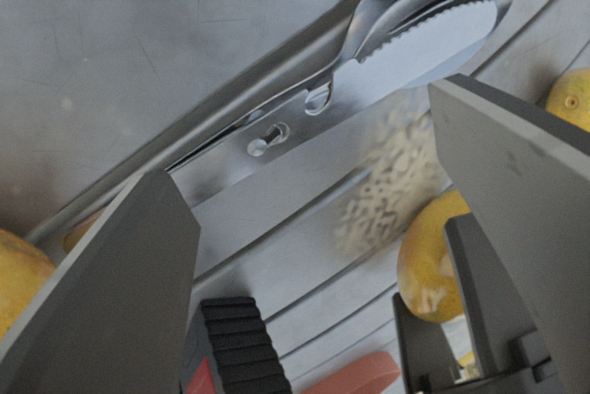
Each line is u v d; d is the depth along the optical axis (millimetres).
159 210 64
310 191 129
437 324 155
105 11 77
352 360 259
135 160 106
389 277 192
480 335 82
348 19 101
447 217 130
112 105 88
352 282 177
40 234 105
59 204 96
